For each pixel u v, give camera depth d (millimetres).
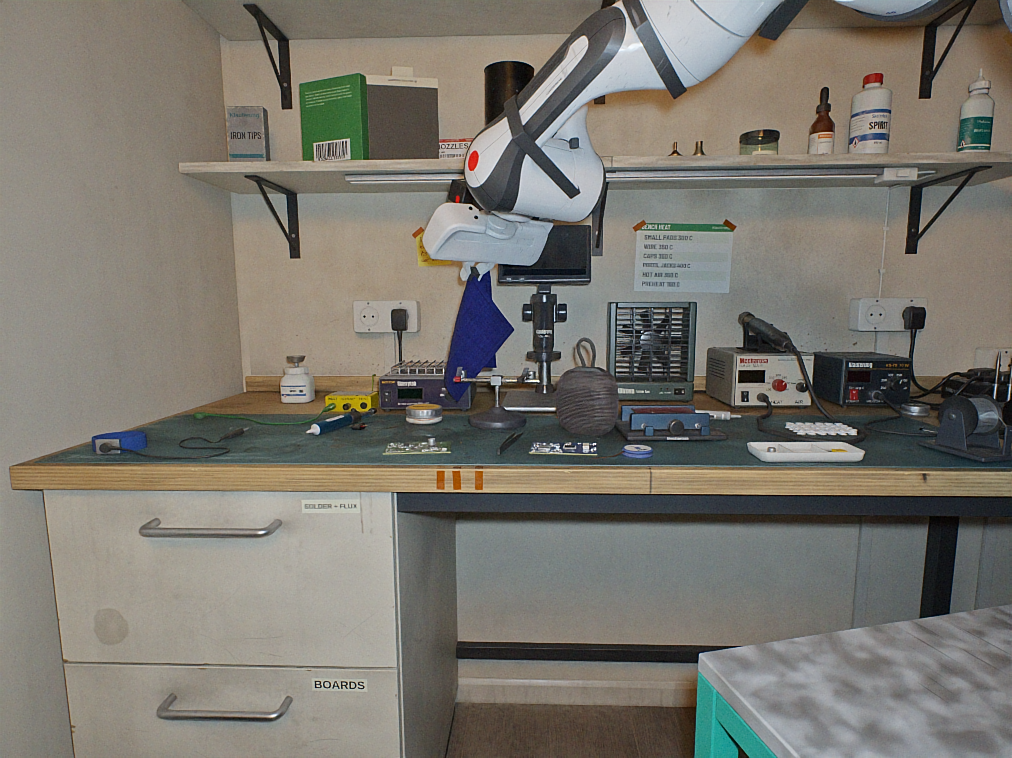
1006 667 464
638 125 1291
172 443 862
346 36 1277
